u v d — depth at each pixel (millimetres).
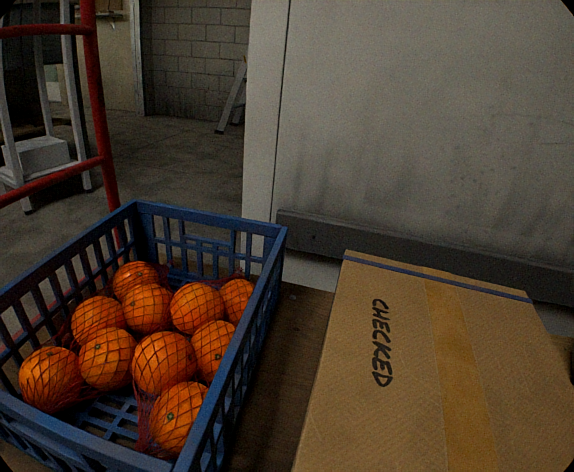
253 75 645
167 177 1680
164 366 352
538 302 739
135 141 2251
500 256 680
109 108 3353
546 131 561
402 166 665
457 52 540
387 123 631
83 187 1402
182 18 2748
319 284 864
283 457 370
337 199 734
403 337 356
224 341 405
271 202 780
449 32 527
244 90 2856
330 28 571
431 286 449
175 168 1817
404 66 574
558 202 617
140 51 2781
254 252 863
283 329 560
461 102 579
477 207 668
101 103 554
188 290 452
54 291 414
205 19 2715
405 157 655
